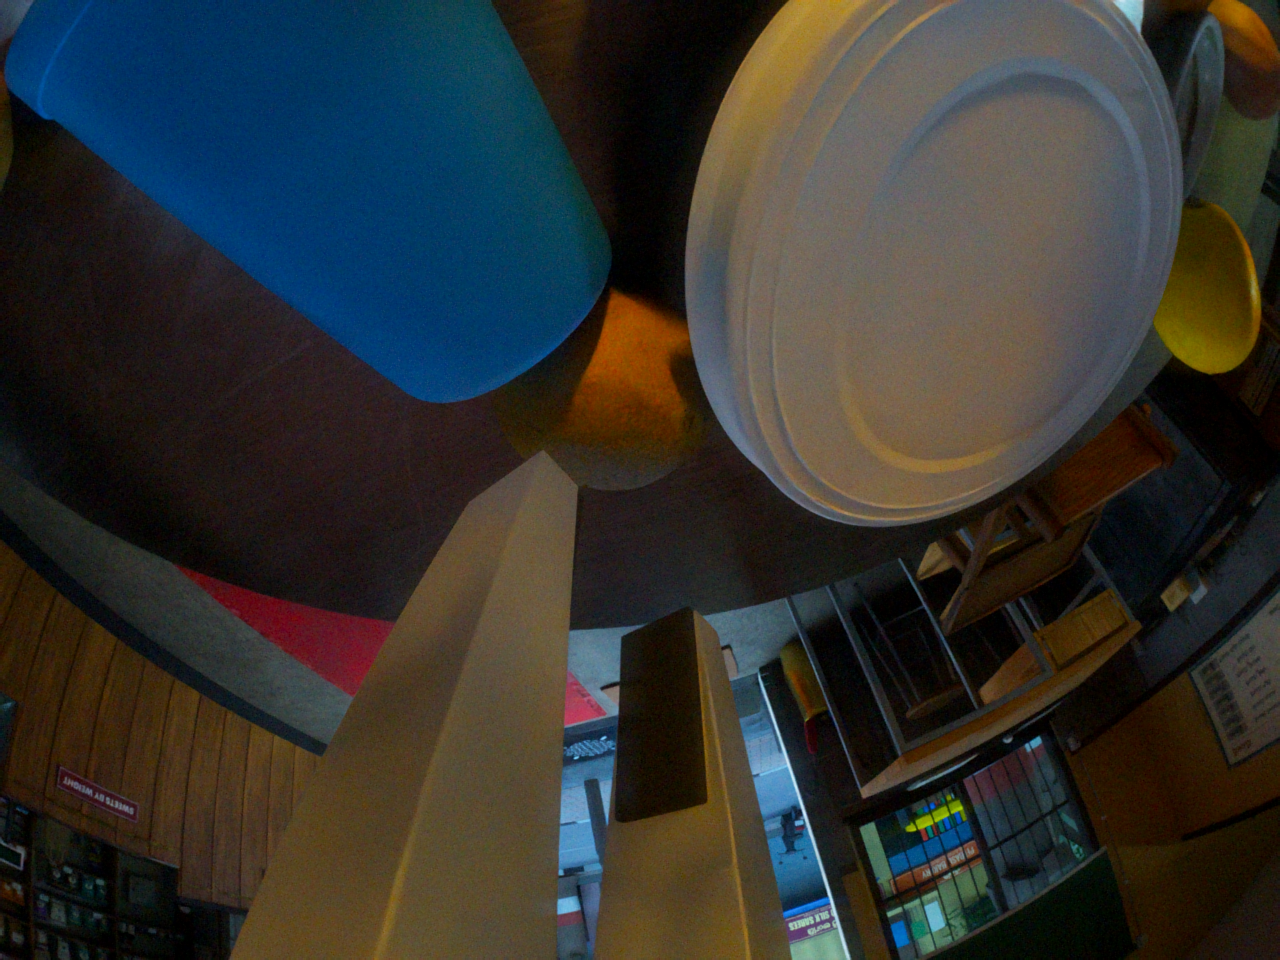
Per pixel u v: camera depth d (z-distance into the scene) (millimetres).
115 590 1489
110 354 100
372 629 1934
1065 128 56
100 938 1538
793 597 2370
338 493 156
